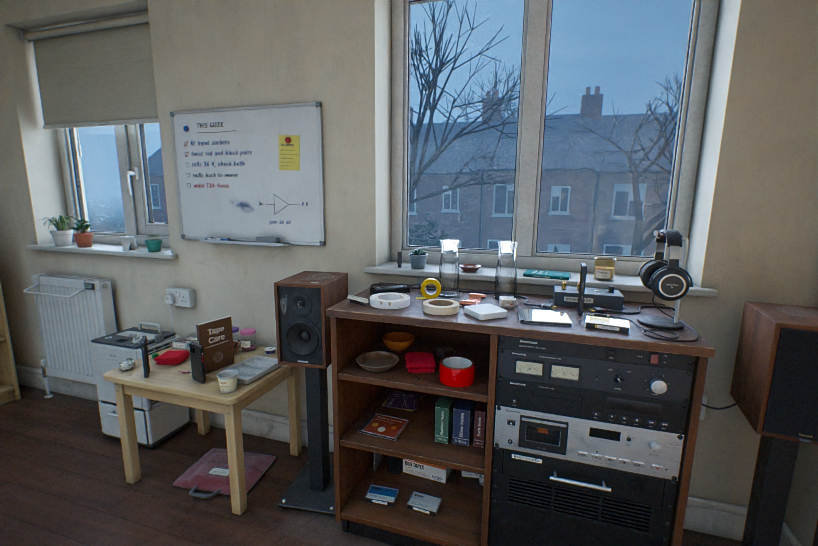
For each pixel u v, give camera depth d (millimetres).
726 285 1380
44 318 2340
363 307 1328
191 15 1830
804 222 1288
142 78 2100
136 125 2281
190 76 1885
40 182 2387
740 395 1231
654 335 1082
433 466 1601
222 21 1789
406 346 1508
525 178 1687
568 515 1198
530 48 1601
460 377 1252
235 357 1837
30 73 2307
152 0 1879
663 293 1093
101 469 1837
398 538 1440
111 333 2239
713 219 1360
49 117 2343
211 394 1491
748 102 1280
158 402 1990
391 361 1442
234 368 1688
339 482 1416
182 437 2087
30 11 2114
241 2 1746
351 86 1661
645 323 1164
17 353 2629
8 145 2331
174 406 2080
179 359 1748
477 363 1444
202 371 1563
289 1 1681
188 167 1960
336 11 1628
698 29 1437
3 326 2369
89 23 2099
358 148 1696
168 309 2169
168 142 1986
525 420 1184
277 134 1786
